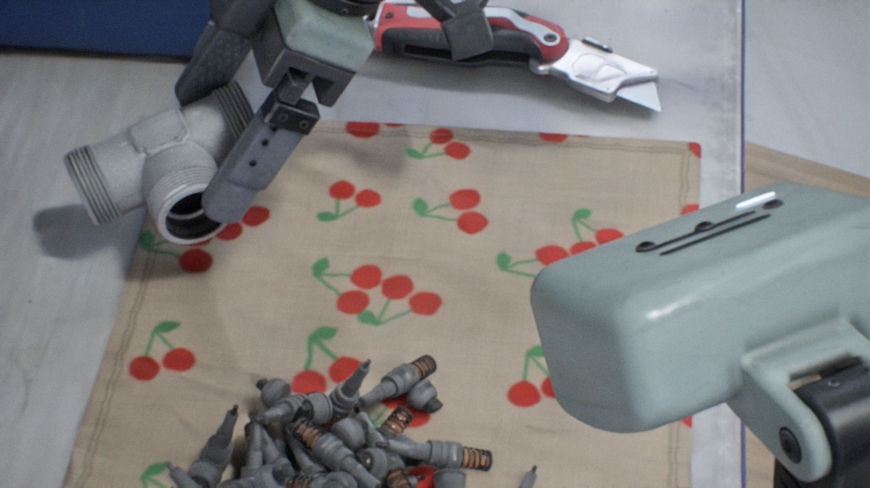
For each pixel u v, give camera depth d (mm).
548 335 518
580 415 517
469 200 878
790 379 474
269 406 771
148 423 786
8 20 940
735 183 884
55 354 816
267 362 809
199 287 841
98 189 808
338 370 805
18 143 913
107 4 926
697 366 476
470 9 782
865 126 2102
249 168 772
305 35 739
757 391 476
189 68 833
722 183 884
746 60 2186
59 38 945
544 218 868
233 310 831
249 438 766
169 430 783
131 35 938
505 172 891
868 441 462
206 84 836
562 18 974
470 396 793
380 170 893
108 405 793
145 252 856
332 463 731
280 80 755
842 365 490
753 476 1004
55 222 874
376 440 755
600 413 501
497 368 804
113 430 784
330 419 770
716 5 979
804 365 478
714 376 478
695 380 477
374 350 812
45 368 811
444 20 781
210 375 804
